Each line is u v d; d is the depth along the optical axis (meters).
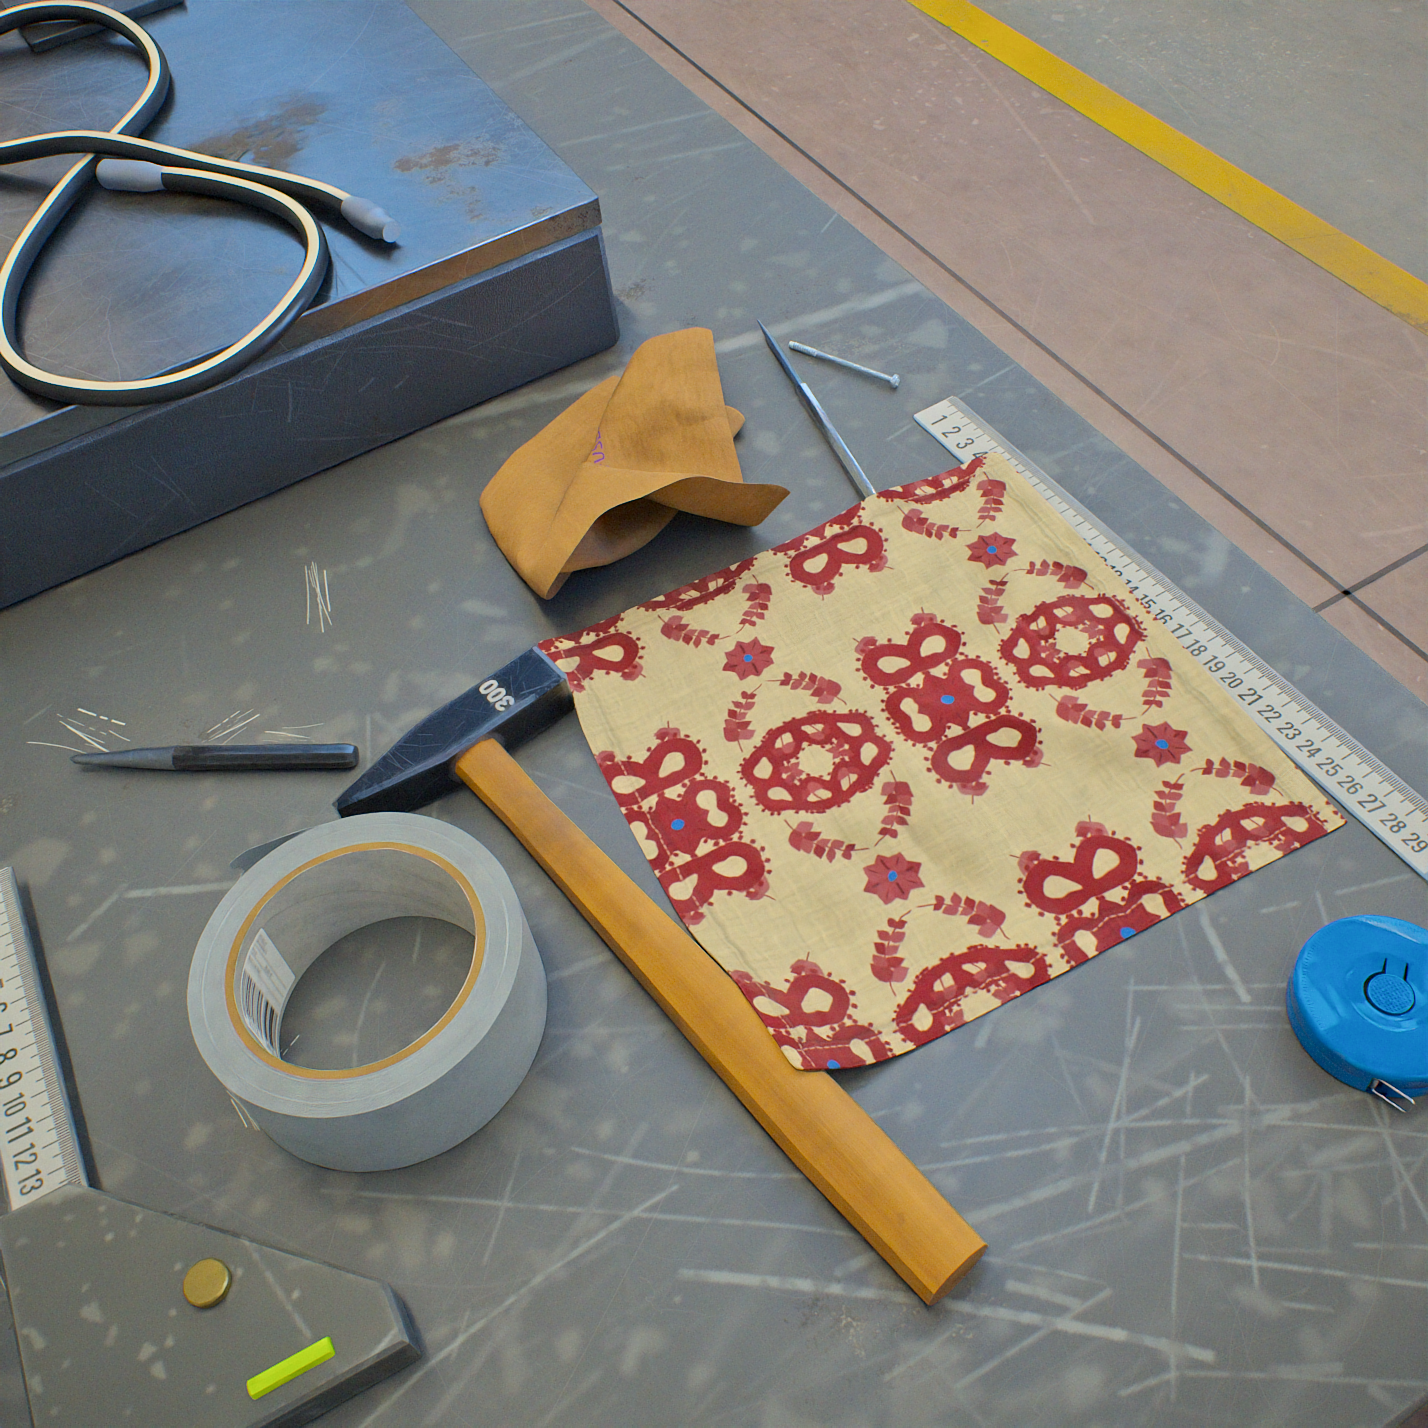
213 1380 0.412
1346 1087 0.453
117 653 0.623
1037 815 0.525
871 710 0.563
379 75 0.749
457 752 0.544
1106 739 0.543
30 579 0.640
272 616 0.628
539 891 0.526
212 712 0.596
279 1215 0.459
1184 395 1.845
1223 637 0.569
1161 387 1.858
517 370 0.700
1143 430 1.810
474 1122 0.465
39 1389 0.415
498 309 0.672
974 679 0.567
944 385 0.682
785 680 0.576
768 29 2.549
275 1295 0.426
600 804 0.548
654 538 0.636
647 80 0.888
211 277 0.646
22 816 0.571
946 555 0.611
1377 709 0.542
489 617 0.615
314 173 0.694
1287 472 1.741
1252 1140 0.445
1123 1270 0.425
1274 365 1.864
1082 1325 0.416
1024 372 0.682
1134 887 0.503
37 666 0.622
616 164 0.831
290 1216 0.459
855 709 0.564
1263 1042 0.464
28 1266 0.438
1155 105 2.276
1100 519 0.617
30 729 0.600
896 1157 0.435
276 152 0.710
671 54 2.526
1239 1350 0.408
